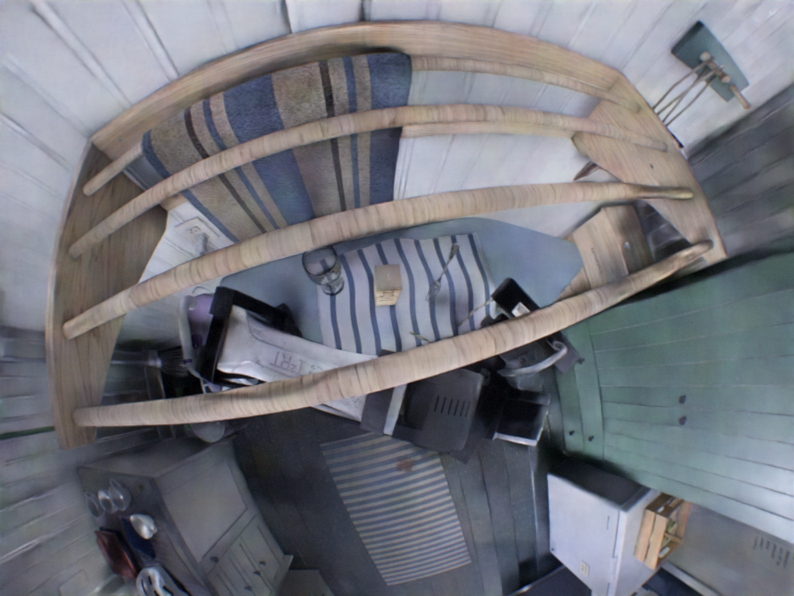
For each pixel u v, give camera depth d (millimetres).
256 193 343
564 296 1509
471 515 1388
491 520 1380
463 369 230
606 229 1031
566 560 1016
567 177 726
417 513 1378
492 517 1385
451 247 770
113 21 72
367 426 215
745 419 269
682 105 293
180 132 187
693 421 483
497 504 1407
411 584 1234
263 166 298
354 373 151
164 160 202
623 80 254
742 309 310
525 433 221
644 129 270
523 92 364
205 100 179
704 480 365
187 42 145
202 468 935
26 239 196
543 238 800
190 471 837
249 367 233
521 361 334
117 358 1049
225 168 181
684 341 564
